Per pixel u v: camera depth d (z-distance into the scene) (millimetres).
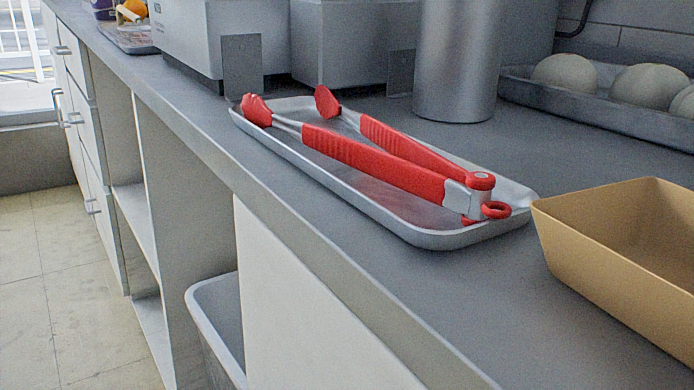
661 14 604
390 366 257
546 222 240
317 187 350
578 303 237
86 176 1797
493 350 207
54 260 1899
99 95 1258
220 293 931
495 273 258
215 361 839
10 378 1372
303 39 544
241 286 450
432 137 453
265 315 409
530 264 267
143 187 1350
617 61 649
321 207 322
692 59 581
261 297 409
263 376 447
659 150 434
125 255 1434
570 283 243
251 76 563
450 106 484
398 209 315
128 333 1545
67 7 1412
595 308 234
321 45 519
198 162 919
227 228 996
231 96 560
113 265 1578
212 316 935
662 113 426
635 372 198
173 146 886
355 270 264
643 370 199
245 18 540
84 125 1482
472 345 210
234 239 1013
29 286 1749
